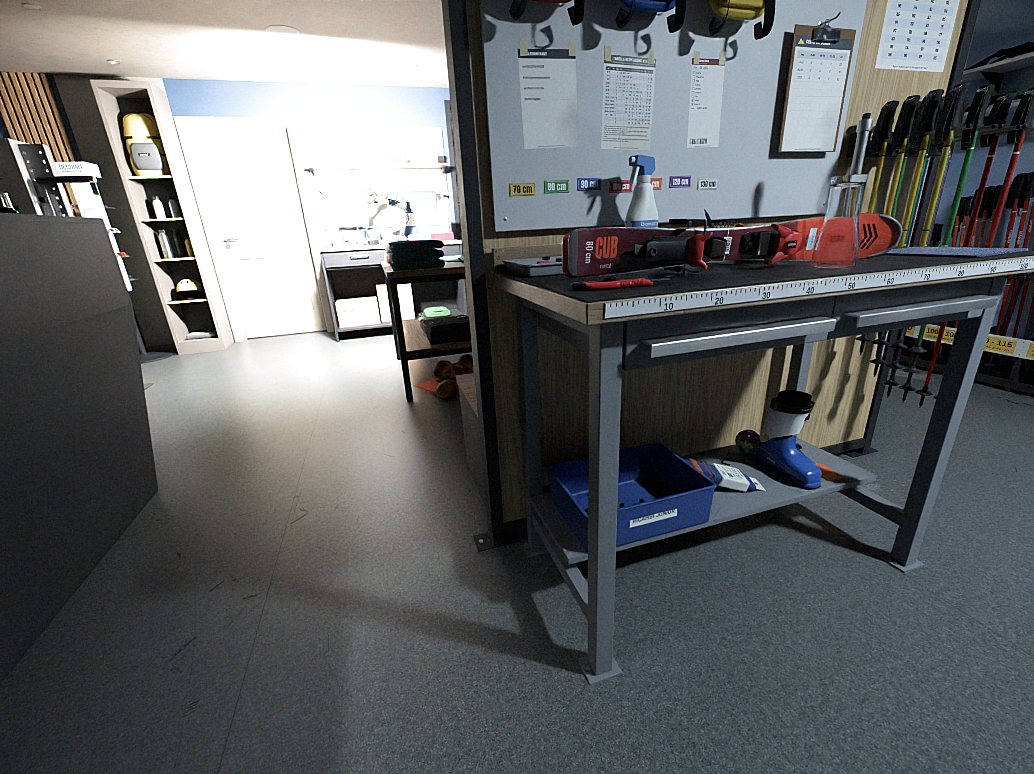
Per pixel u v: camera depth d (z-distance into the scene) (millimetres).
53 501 1307
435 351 2800
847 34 1271
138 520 1762
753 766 878
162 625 1272
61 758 953
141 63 3566
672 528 1201
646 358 820
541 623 1216
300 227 4669
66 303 1365
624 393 1488
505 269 1205
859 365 1790
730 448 1624
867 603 1226
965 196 2851
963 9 1417
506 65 1058
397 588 1361
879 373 1837
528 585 1347
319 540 1593
